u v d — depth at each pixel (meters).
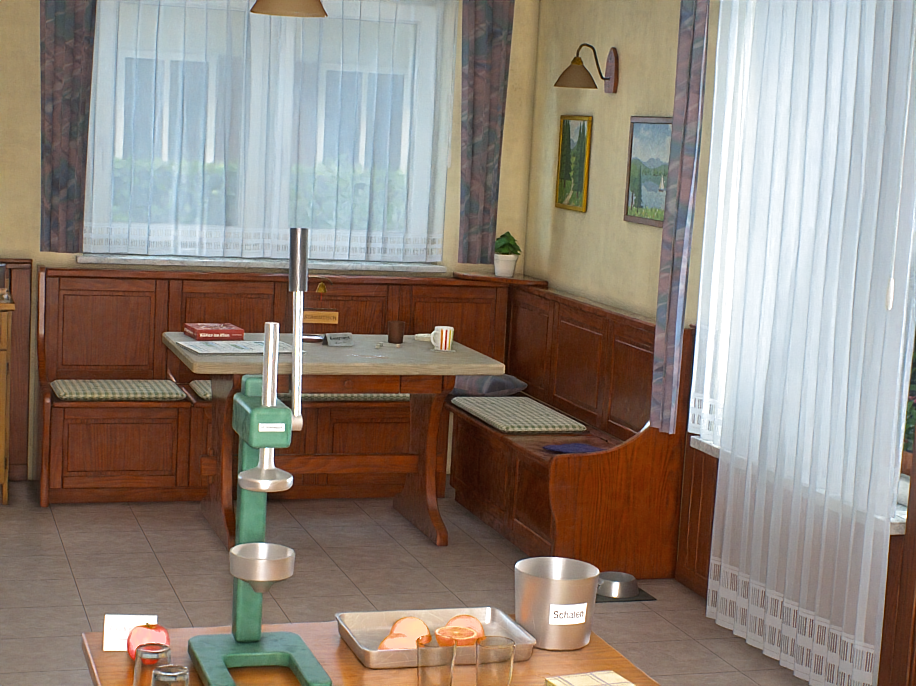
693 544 6.273
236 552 2.665
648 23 6.751
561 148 7.602
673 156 6.025
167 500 7.235
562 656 2.867
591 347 7.090
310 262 7.726
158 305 7.498
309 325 7.730
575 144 7.443
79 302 7.391
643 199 6.747
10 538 6.487
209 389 7.262
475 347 7.999
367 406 7.371
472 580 6.255
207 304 7.569
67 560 6.221
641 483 6.333
